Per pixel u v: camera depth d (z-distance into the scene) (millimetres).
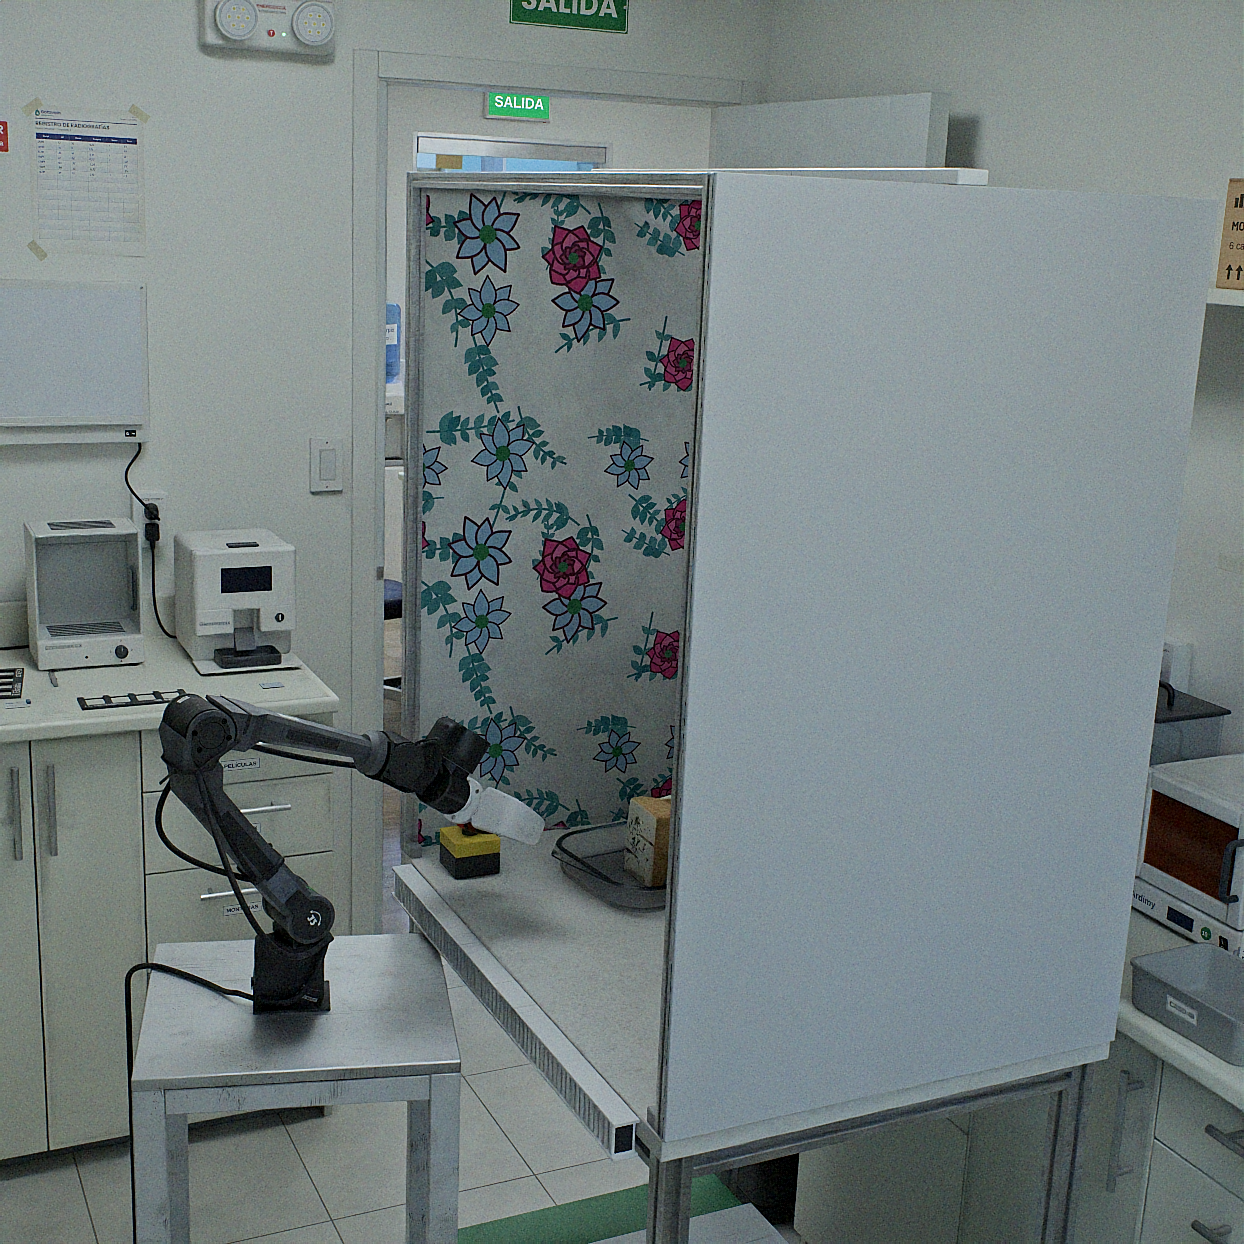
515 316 2344
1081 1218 2273
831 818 1713
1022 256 1651
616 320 2412
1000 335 1662
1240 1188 2004
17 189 3220
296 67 3389
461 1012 3846
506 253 2316
